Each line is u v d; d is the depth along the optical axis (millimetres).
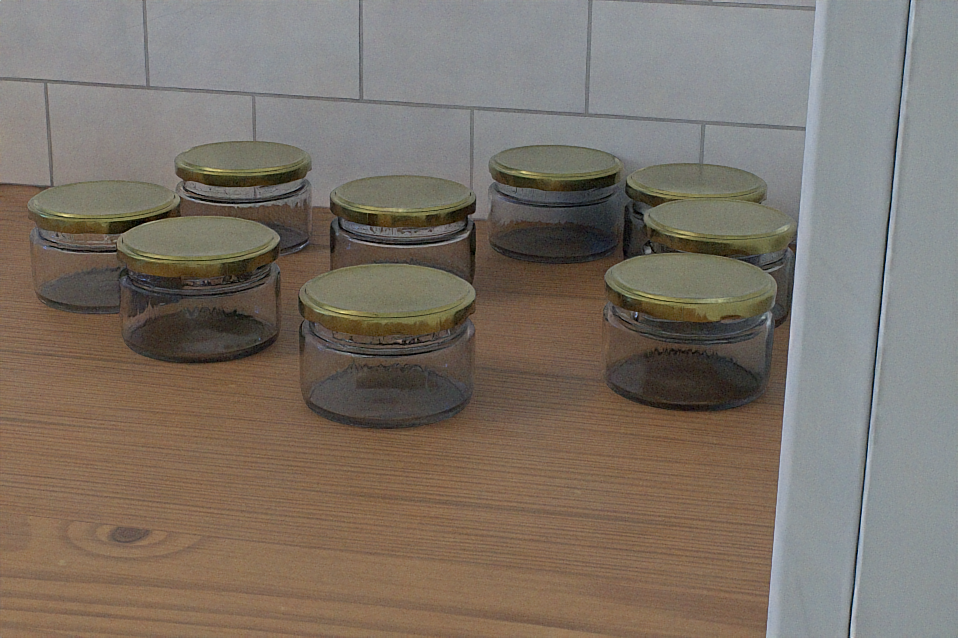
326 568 683
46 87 1208
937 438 354
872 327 357
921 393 352
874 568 366
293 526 718
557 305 1001
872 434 357
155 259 882
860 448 365
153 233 922
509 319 975
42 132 1219
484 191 1161
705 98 1109
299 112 1172
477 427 824
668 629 641
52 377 877
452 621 644
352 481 762
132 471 768
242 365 898
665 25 1101
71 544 699
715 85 1105
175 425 820
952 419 352
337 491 752
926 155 337
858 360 359
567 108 1131
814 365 361
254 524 720
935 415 353
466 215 999
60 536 706
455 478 767
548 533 716
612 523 726
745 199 1023
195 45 1174
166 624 638
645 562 693
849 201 349
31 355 907
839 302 356
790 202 1118
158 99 1192
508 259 1086
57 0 1186
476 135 1150
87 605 651
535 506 741
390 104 1157
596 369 901
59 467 771
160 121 1197
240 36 1165
